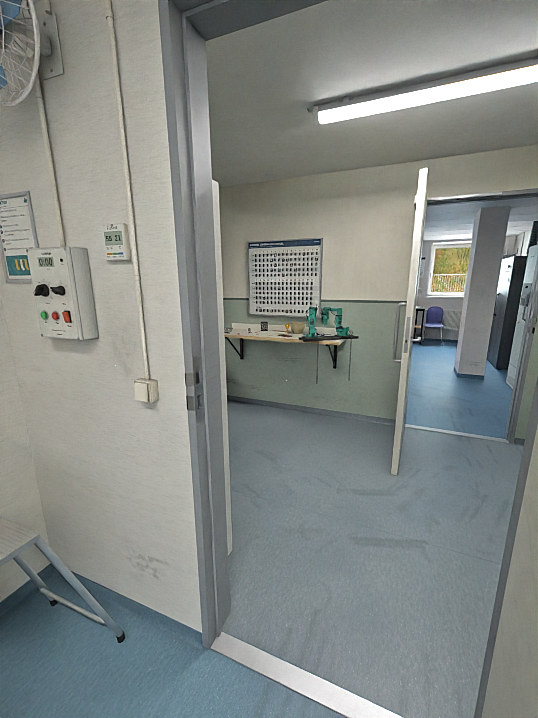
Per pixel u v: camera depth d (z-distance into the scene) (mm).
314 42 1392
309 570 1614
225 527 1300
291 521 1944
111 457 1254
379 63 1524
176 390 1054
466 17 1271
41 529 1531
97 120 945
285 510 2038
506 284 5231
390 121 2060
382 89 1724
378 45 1411
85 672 1201
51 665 1224
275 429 3171
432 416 3487
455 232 6499
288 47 1421
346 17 1265
